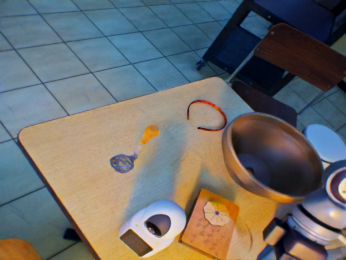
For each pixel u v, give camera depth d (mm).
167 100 954
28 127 721
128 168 758
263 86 2203
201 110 987
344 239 449
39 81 1729
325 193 450
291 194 810
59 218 1335
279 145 930
